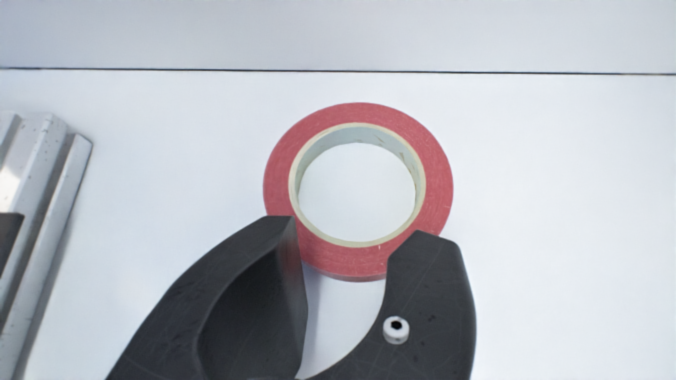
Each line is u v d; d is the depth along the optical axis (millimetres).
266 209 218
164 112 271
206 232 234
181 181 249
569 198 235
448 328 91
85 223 240
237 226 235
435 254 121
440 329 90
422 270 112
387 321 88
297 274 157
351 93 272
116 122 270
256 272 118
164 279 224
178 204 243
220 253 121
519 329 206
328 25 242
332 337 208
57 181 234
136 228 237
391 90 272
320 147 245
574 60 260
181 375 82
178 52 270
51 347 211
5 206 202
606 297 211
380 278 214
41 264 221
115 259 230
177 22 245
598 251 221
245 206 240
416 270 112
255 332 125
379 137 243
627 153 245
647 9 221
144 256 230
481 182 241
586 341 202
